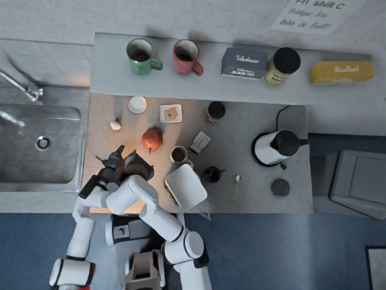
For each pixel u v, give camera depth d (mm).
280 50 797
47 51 961
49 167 1355
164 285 1711
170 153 1181
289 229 2187
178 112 1320
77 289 835
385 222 2305
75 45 919
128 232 1830
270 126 1370
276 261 2122
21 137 1368
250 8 734
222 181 1280
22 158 1348
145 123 1291
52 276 825
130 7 737
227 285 2040
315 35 857
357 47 924
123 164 1120
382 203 1437
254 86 882
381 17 764
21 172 1334
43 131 1387
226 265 2068
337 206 1751
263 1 706
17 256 1903
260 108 1383
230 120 1349
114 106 1289
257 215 2178
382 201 1441
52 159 1365
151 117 1301
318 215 2242
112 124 1225
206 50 887
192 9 741
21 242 1924
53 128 1397
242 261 2089
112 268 1964
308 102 895
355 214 1775
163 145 1280
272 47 921
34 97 1230
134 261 1358
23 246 1921
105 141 1249
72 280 836
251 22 795
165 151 1275
